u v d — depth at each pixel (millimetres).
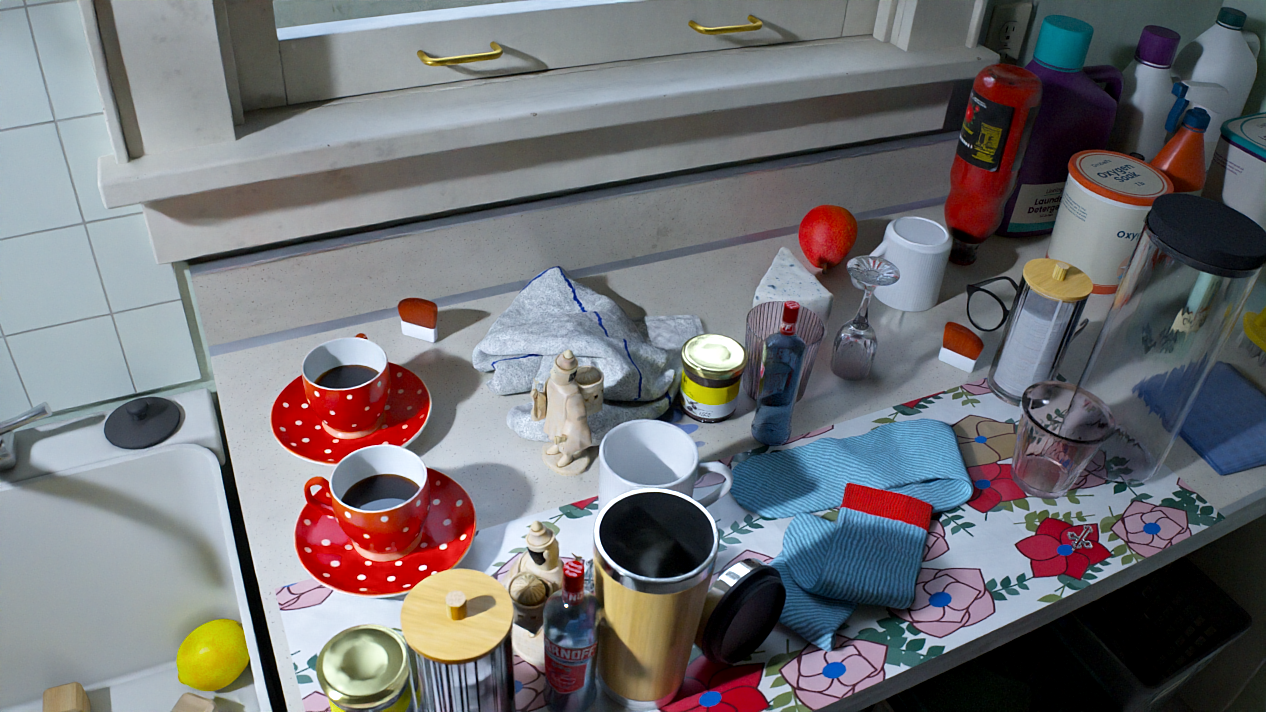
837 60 1170
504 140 1001
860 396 1046
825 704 746
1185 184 1252
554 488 913
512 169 1074
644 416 971
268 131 935
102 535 1010
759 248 1270
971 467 967
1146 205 1135
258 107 967
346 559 817
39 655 1055
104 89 825
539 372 975
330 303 1068
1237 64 1346
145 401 1006
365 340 944
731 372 950
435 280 1111
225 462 1155
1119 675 1541
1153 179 1179
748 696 749
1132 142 1355
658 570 733
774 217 1283
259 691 782
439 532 847
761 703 745
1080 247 1203
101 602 1055
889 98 1251
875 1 1222
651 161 1148
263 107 970
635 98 1042
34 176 862
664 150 1147
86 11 782
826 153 1273
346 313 1085
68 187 883
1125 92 1338
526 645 767
